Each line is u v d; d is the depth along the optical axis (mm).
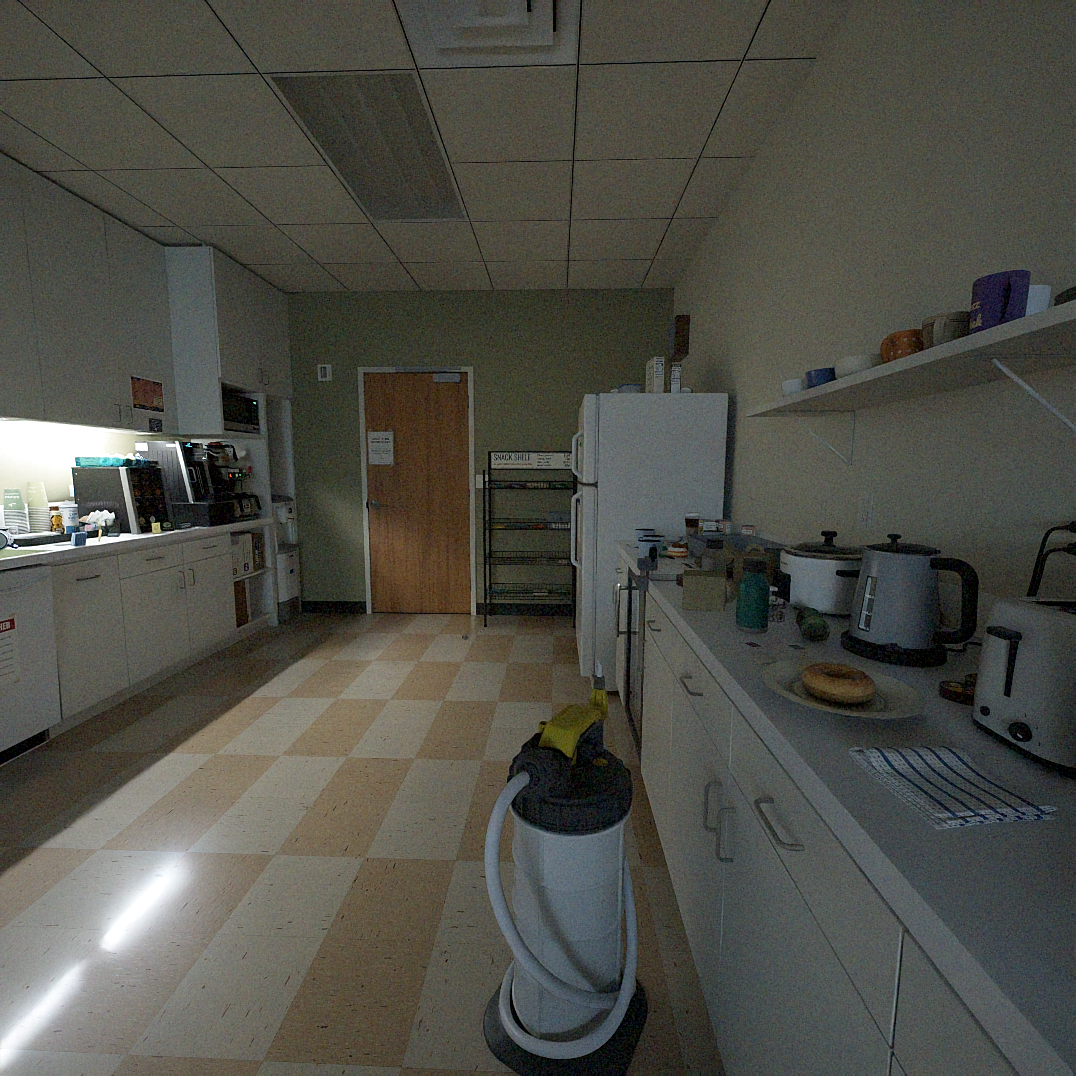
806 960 698
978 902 448
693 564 2108
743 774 937
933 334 1039
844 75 1771
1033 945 407
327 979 1330
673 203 2984
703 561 1588
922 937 451
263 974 1342
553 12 1826
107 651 2724
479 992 1297
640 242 3488
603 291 4383
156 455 3465
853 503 1699
